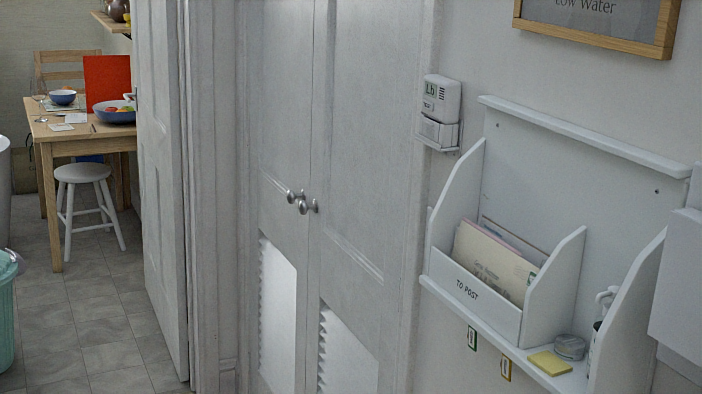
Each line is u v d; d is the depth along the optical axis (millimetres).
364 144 1759
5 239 4097
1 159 3890
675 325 834
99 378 3065
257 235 2557
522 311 1087
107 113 3841
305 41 1988
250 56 2421
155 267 3456
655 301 856
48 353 3222
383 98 1649
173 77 2648
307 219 2112
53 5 5206
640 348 973
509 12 1201
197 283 2776
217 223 2734
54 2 5203
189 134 2623
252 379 2803
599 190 1043
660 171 920
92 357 3207
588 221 1069
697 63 891
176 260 2872
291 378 2421
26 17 5159
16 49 5195
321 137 1958
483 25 1267
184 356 3017
